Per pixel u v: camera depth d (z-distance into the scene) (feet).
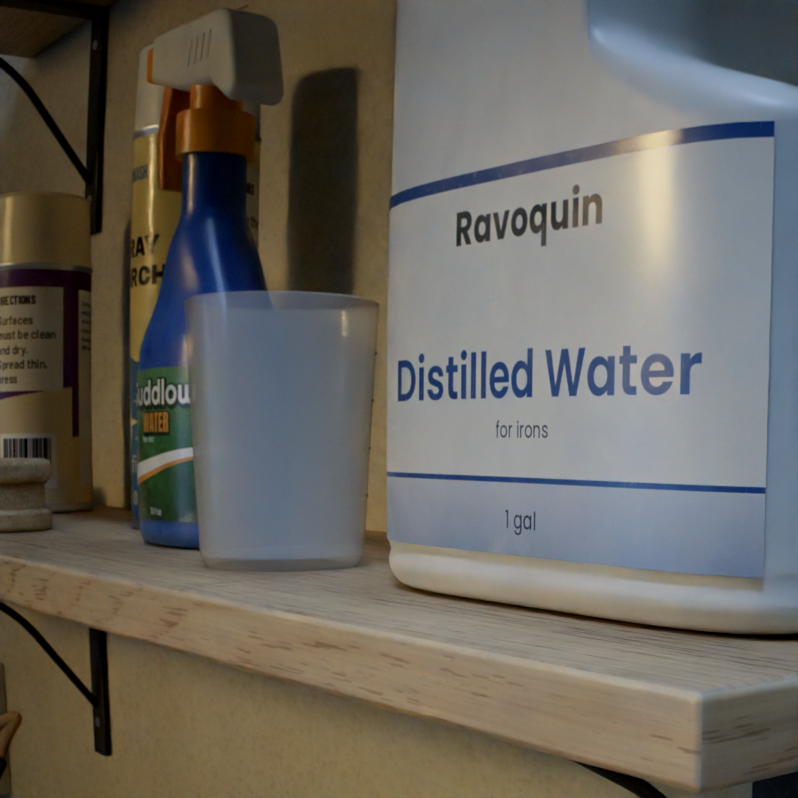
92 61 2.907
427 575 1.265
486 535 1.189
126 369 2.891
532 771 1.994
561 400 1.103
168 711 2.875
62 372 2.654
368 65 2.138
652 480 1.041
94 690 3.133
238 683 2.626
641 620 1.078
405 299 1.254
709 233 0.985
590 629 1.069
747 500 1.002
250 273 1.769
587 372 1.078
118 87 2.844
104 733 3.115
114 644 3.059
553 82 1.077
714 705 0.820
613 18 1.052
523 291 1.124
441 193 1.194
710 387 1.001
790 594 1.014
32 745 3.545
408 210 1.238
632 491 1.056
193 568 1.517
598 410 1.073
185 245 1.754
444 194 1.191
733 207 0.973
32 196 2.569
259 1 2.377
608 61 1.033
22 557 1.645
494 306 1.153
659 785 1.807
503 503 1.168
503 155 1.130
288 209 2.346
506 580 1.178
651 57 1.019
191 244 1.750
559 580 1.128
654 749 0.845
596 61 1.040
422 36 1.202
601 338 1.063
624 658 0.927
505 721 0.949
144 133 2.084
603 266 1.054
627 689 0.857
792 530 1.005
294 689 2.468
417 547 1.273
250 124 1.775
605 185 1.044
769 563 1.007
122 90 2.829
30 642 3.480
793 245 0.972
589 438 1.084
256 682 2.571
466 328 1.183
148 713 2.953
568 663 0.905
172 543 1.791
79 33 2.998
